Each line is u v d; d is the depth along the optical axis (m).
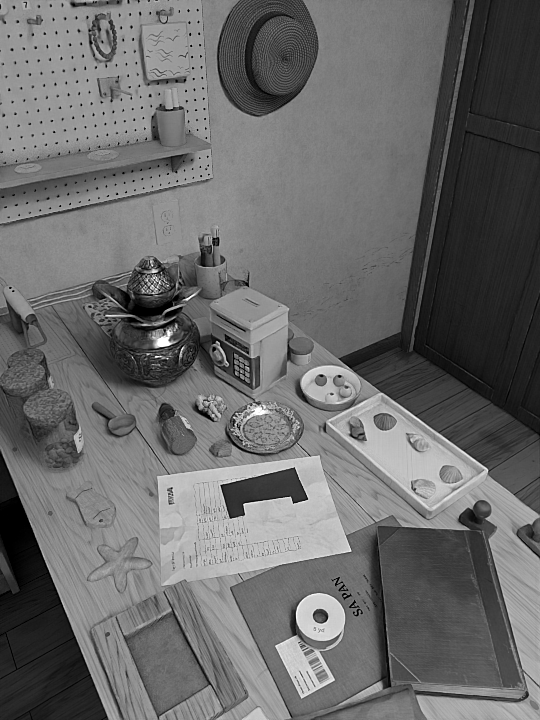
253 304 1.149
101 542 0.919
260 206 1.840
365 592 0.845
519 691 0.713
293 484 1.015
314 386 1.233
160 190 1.616
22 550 1.785
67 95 1.360
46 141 1.363
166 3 1.362
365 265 2.273
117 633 0.783
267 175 1.796
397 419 1.146
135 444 1.097
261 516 0.959
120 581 0.853
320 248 2.085
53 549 0.908
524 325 2.080
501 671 0.719
